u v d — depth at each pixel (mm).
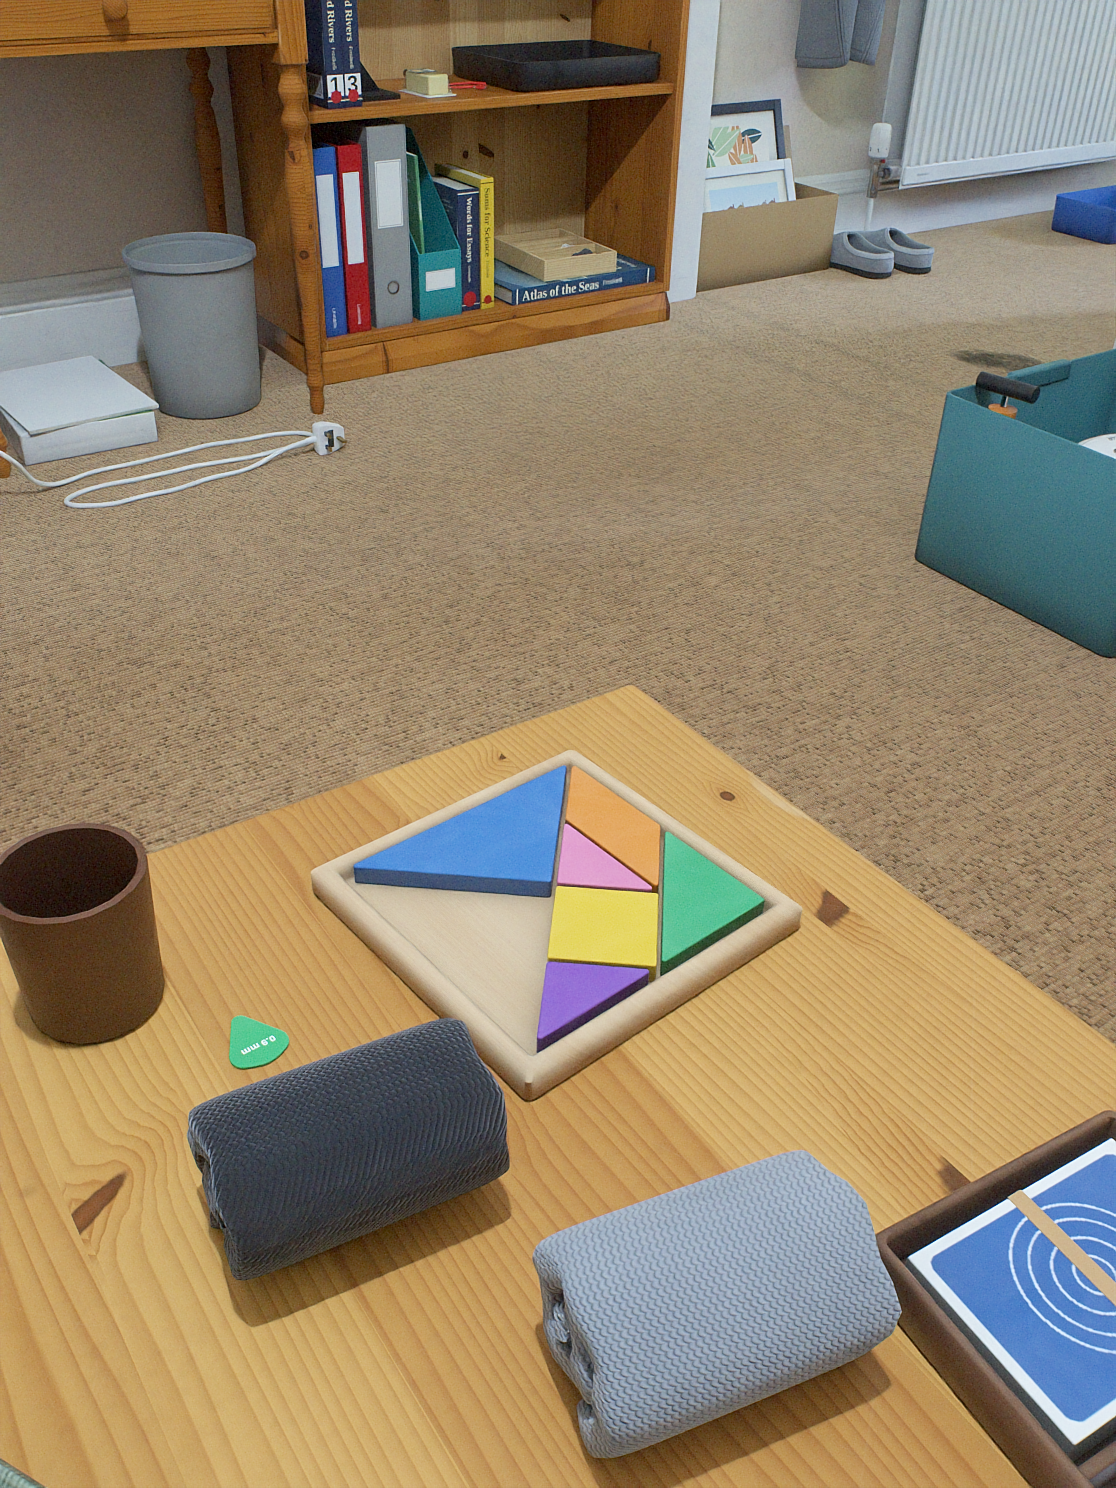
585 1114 439
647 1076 453
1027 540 1628
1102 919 1196
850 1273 340
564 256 2617
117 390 2133
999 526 1658
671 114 2488
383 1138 367
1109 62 3353
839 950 508
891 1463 345
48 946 427
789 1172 362
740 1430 351
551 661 1557
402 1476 340
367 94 2201
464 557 1781
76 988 441
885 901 532
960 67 3080
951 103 3112
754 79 2921
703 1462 344
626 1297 325
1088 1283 371
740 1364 326
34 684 1491
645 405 2288
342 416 2214
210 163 2272
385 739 1414
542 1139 430
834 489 2000
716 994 487
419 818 571
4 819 1285
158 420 2182
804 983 492
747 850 558
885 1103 445
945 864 1257
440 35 2441
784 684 1525
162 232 2360
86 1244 394
